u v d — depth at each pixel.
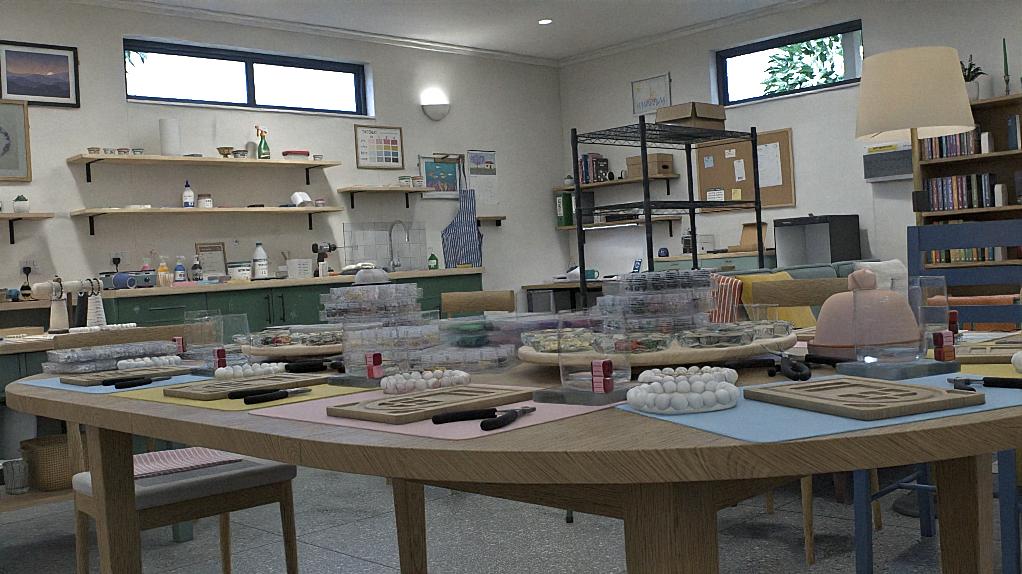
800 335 1.632
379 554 3.205
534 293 7.978
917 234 2.982
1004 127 5.823
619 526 3.364
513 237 7.928
